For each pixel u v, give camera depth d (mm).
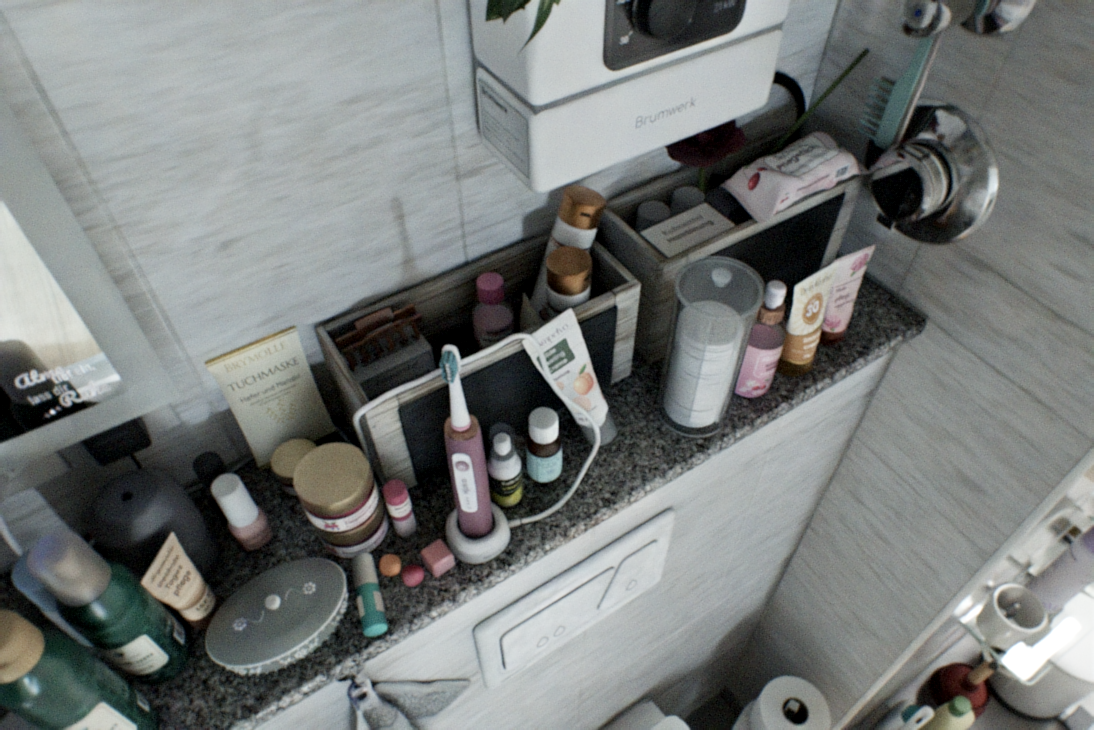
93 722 489
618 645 1058
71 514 648
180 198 523
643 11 498
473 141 629
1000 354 782
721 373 678
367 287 668
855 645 1242
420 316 664
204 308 590
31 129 447
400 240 654
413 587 635
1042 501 814
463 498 597
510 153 572
